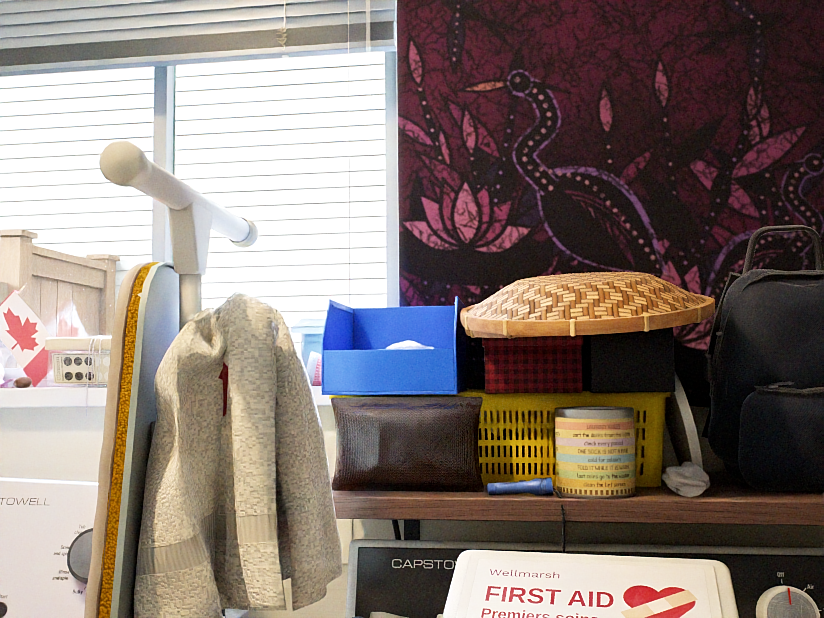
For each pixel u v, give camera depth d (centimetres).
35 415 137.1
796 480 98.3
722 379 105.4
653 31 125.6
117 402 76.6
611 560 85.0
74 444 135.7
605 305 93.7
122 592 73.3
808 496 95.7
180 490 73.3
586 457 96.2
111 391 76.9
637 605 78.2
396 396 109.3
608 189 124.7
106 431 75.9
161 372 77.1
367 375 105.1
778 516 92.3
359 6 136.1
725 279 121.4
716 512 93.2
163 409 78.5
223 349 79.5
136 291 80.0
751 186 121.8
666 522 93.9
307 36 136.2
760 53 123.0
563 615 78.1
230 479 78.9
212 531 78.5
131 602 75.1
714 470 121.2
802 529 118.9
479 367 125.5
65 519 111.7
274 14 138.1
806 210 120.5
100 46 141.2
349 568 103.6
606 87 125.9
